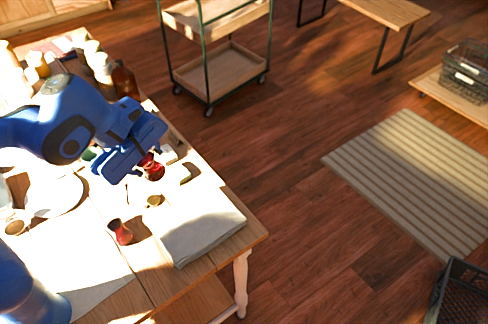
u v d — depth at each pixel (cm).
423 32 351.4
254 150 259.2
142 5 388.2
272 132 270.4
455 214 224.3
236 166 250.0
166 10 251.1
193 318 167.5
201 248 120.0
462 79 266.2
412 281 199.0
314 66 320.7
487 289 191.5
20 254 123.8
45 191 137.9
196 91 273.0
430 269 203.3
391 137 265.0
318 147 260.6
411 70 315.2
